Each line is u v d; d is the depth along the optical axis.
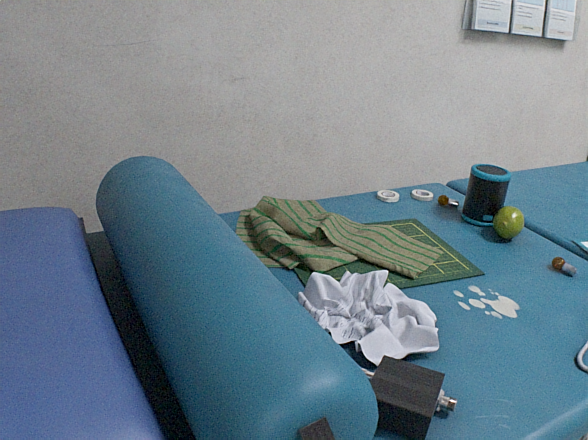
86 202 1.017
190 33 0.979
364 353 0.590
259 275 0.494
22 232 0.622
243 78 1.071
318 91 1.170
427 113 1.355
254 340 0.398
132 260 0.574
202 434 0.380
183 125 1.051
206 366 0.399
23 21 0.827
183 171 1.093
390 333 0.615
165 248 0.540
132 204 0.648
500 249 0.900
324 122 1.212
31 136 0.913
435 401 0.494
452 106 1.388
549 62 1.514
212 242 0.537
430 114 1.361
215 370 0.391
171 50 0.976
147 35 0.942
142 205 0.634
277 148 1.180
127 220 0.629
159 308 0.486
